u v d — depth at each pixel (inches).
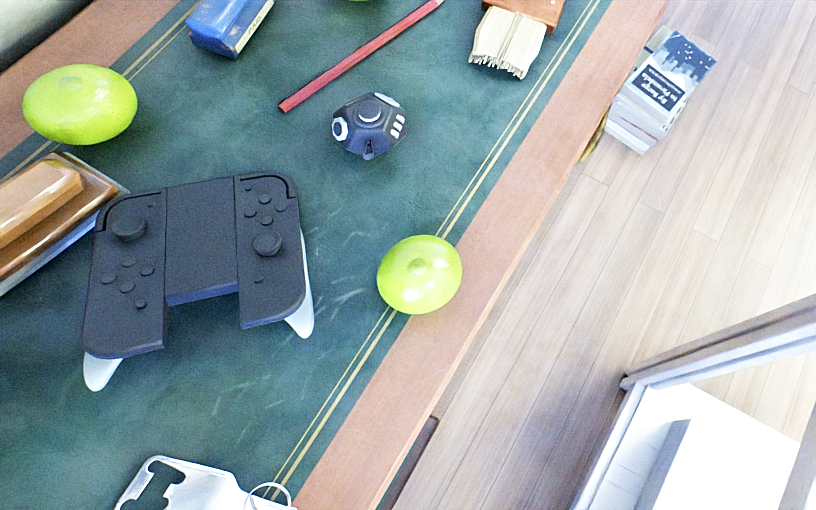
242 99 23.11
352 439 20.36
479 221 23.82
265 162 22.56
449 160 24.31
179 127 22.22
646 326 59.79
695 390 53.54
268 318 19.06
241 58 23.61
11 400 18.75
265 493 19.29
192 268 19.44
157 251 19.55
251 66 23.61
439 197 23.73
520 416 54.30
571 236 60.90
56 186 19.16
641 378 51.37
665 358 48.57
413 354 21.68
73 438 18.74
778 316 34.30
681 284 62.13
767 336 34.10
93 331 18.03
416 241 21.04
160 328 18.34
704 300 62.18
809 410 61.15
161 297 18.82
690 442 47.82
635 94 59.65
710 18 74.55
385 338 21.61
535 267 58.99
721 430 52.55
